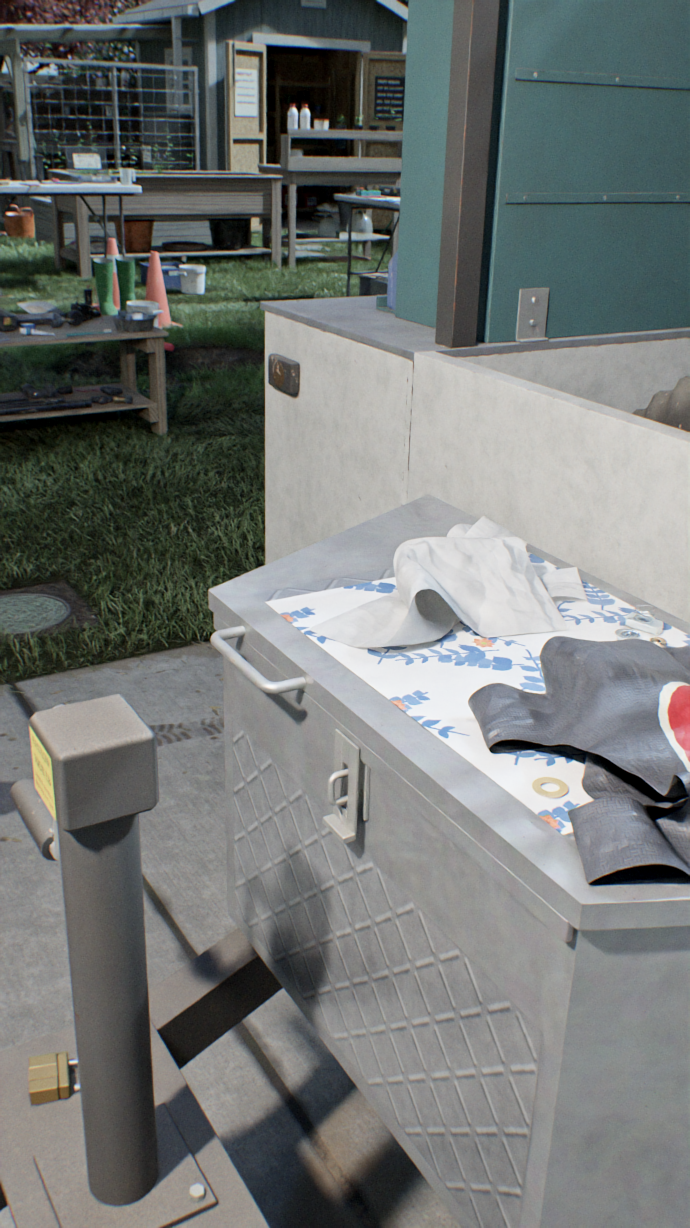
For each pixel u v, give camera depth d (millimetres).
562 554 1294
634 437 1163
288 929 1136
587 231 1572
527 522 1339
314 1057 1664
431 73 1552
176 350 6680
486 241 1515
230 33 12237
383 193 8253
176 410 5172
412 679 964
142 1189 947
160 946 1874
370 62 13050
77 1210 939
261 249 9980
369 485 1638
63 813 773
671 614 1114
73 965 857
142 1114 919
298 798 1058
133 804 796
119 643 2928
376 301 1795
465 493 1436
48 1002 1748
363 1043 1030
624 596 1153
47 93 13411
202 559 3468
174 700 2657
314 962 1094
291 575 1176
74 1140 1002
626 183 1577
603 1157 804
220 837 2161
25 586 3272
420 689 948
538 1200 819
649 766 773
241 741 1155
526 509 1336
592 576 1201
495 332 1552
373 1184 1469
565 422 1250
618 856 707
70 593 3236
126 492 3978
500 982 811
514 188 1486
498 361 1555
